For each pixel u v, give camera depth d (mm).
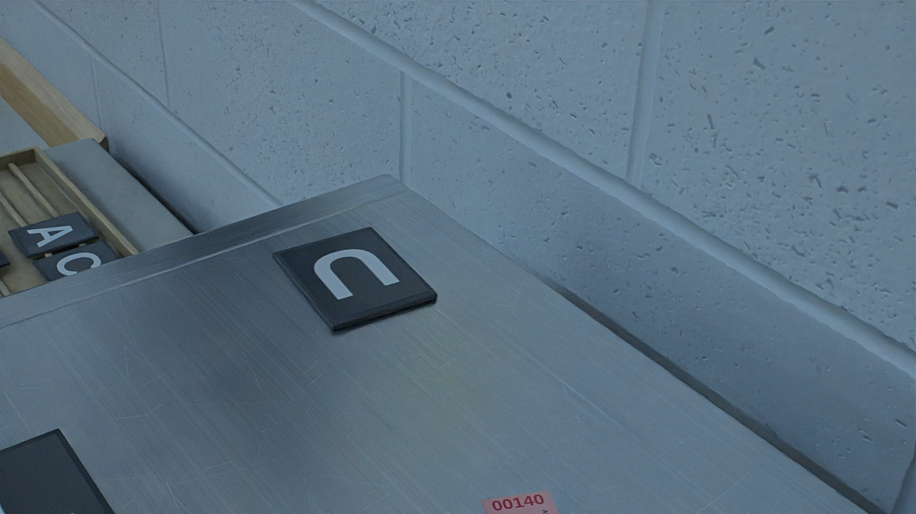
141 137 1208
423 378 482
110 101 1252
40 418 452
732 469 442
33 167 1199
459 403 469
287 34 873
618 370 491
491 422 460
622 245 635
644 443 453
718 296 587
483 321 517
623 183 618
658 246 611
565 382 483
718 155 556
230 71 977
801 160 516
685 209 586
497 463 440
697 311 603
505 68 670
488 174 717
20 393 464
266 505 417
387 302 521
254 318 513
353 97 823
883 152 480
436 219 591
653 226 610
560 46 624
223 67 986
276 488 425
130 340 496
